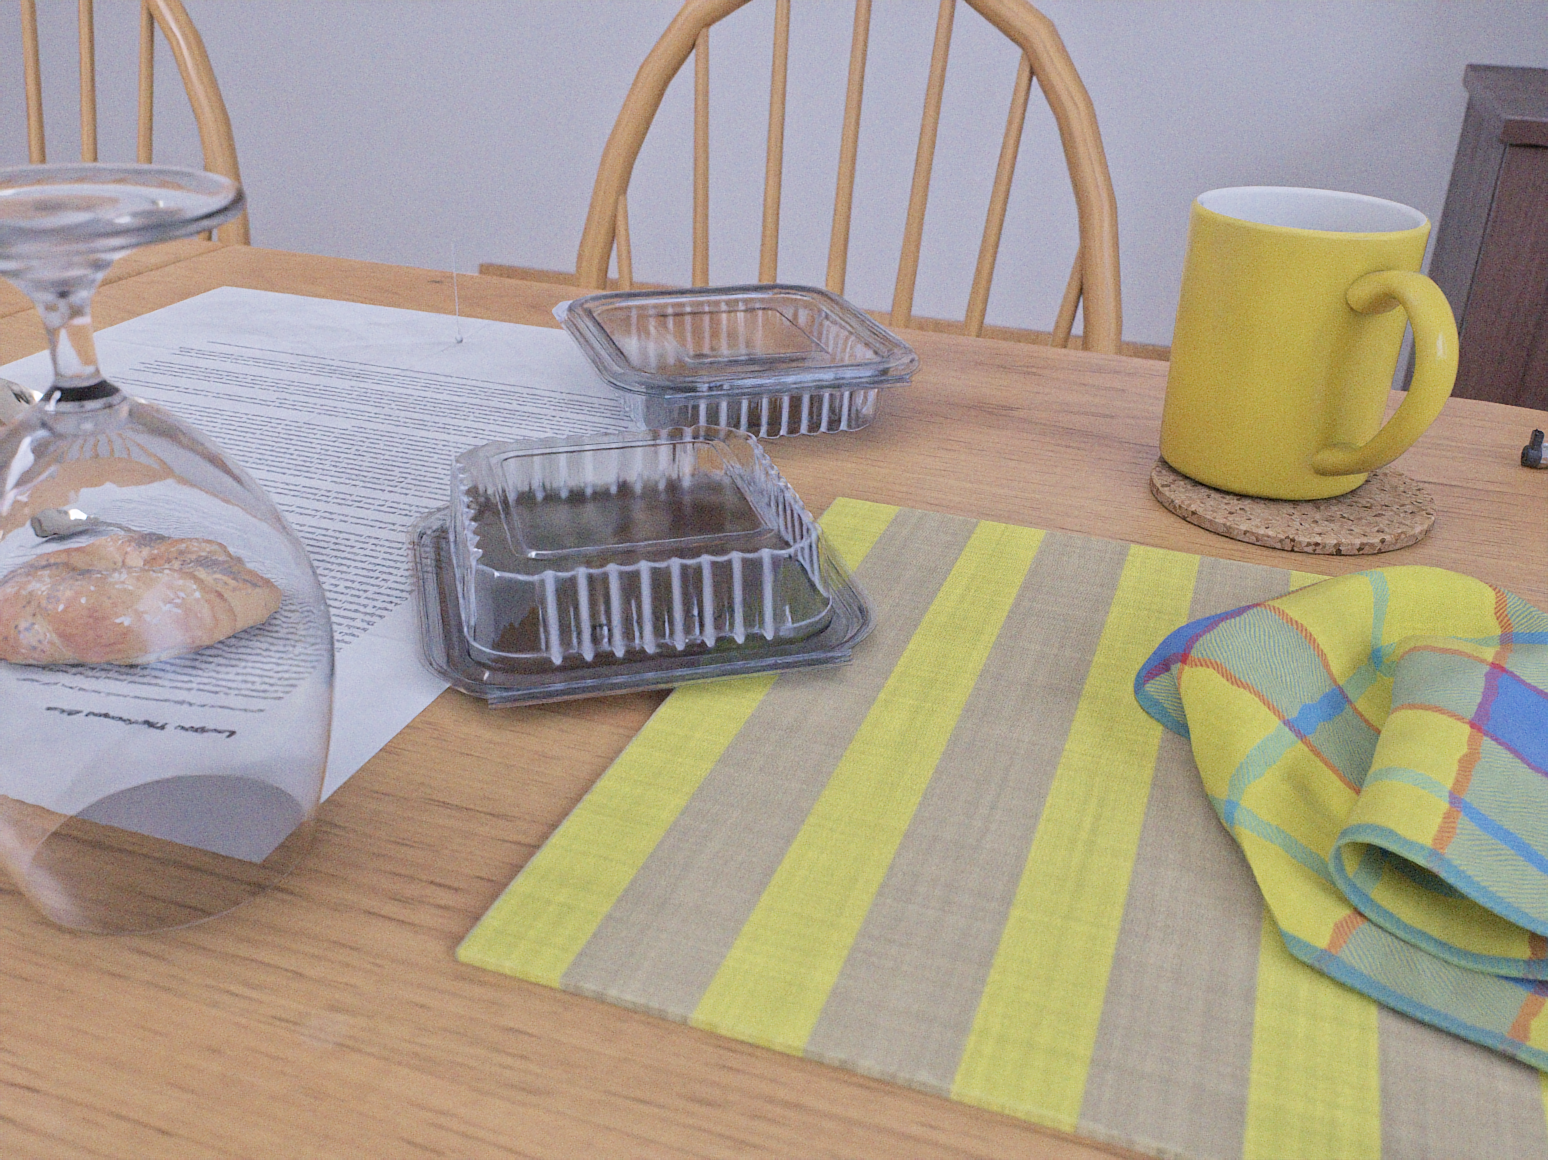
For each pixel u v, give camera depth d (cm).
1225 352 49.6
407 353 65.4
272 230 217.7
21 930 29.8
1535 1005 28.5
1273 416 49.5
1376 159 163.7
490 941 29.6
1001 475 54.3
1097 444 57.6
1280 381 48.9
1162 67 167.2
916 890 31.5
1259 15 161.7
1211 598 44.8
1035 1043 27.4
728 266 195.4
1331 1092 26.5
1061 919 30.7
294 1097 26.0
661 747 36.3
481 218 205.0
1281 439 49.8
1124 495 52.9
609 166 98.1
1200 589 45.4
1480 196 131.6
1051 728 37.7
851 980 28.8
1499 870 29.7
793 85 182.4
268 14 203.0
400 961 29.3
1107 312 88.8
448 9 193.7
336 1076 26.5
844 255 94.9
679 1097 26.3
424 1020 27.8
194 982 28.6
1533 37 153.9
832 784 35.0
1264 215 53.6
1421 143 161.5
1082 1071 26.8
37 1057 26.7
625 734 37.3
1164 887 31.8
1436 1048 27.6
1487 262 124.7
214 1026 27.5
